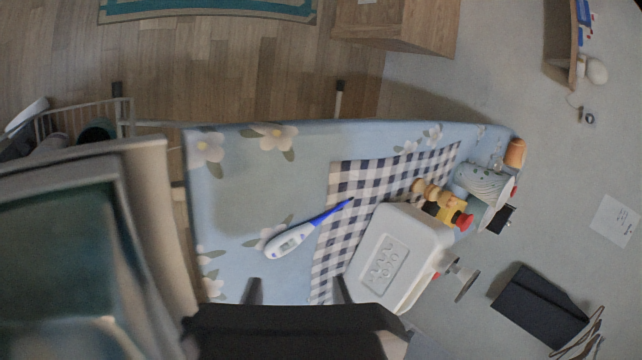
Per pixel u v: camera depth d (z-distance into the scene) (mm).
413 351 1604
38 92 589
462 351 1304
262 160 253
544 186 891
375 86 1482
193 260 1338
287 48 1096
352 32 1055
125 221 170
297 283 375
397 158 367
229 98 1072
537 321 837
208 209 243
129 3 641
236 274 301
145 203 231
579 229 762
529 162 934
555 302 798
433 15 883
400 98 1428
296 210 307
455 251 1322
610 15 349
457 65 1100
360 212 376
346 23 1066
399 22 849
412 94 1358
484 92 1033
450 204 375
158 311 188
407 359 1659
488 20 884
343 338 113
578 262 761
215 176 233
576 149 739
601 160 646
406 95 1391
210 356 96
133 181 216
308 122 273
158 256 263
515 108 932
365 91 1459
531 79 830
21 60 473
